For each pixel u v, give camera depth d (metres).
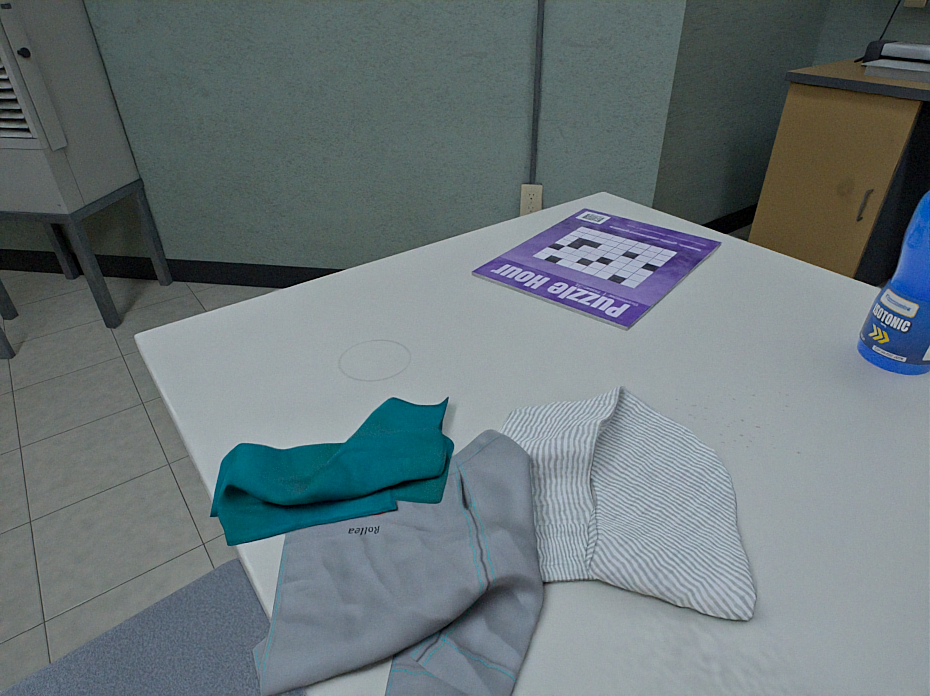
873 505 0.408
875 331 0.535
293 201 2.054
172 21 1.782
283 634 0.326
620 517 0.387
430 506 0.410
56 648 1.083
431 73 1.748
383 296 0.670
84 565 1.233
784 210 2.115
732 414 0.491
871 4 2.217
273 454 0.431
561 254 0.746
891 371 0.535
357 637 0.316
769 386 0.522
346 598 0.346
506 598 0.342
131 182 2.055
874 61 1.870
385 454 0.428
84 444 1.545
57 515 1.346
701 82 2.062
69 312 2.133
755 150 2.483
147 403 1.686
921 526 0.392
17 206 1.811
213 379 0.542
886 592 0.352
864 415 0.487
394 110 1.826
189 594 0.644
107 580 1.202
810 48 2.389
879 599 0.348
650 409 0.487
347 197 2.013
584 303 0.640
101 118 1.893
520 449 0.409
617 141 1.771
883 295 0.527
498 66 1.709
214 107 1.911
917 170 1.920
